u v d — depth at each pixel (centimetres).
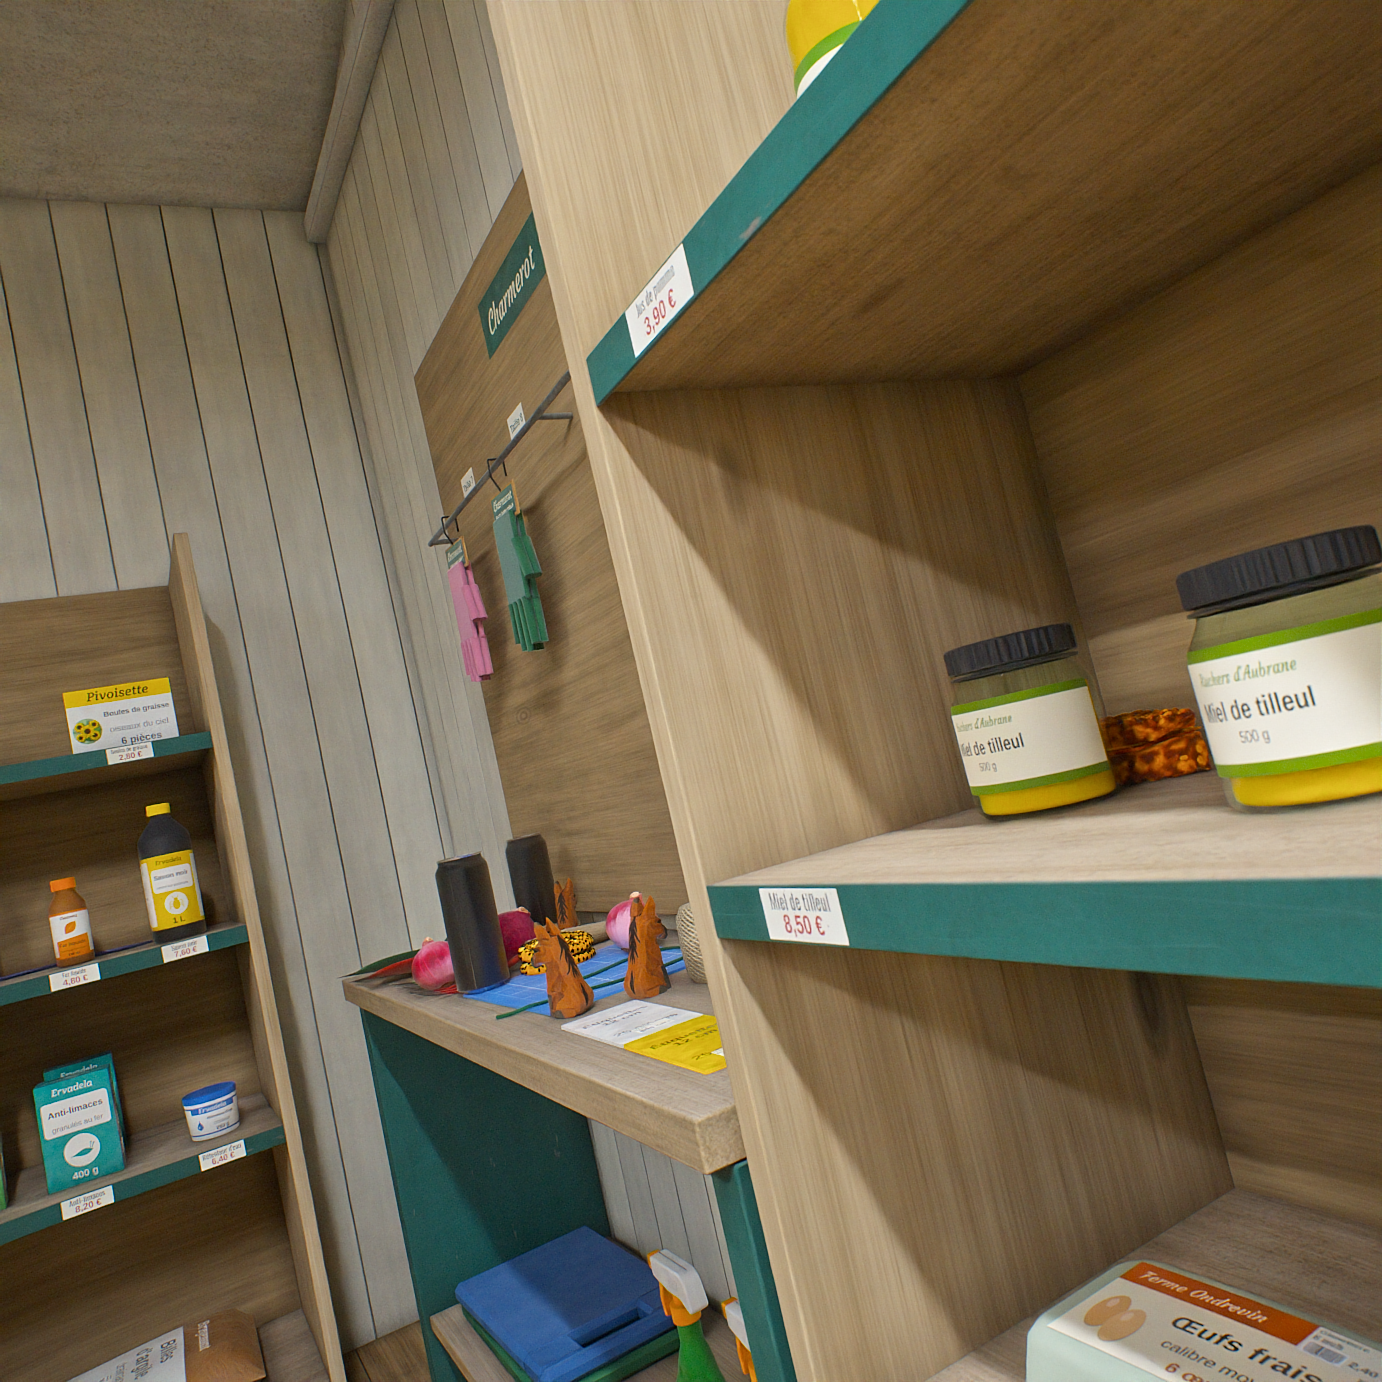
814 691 66.9
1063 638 59.3
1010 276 60.9
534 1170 186.6
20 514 219.4
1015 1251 65.7
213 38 212.9
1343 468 61.3
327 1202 221.2
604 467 63.6
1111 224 57.1
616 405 64.2
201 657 194.3
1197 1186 73.5
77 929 186.2
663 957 126.0
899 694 69.9
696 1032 87.1
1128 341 72.0
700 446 66.4
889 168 46.1
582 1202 189.3
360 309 241.6
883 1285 61.2
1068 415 77.1
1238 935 31.7
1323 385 61.5
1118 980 73.7
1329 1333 46.9
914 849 55.6
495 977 132.0
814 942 51.8
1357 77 47.9
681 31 72.0
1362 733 38.9
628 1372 142.4
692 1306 118.7
